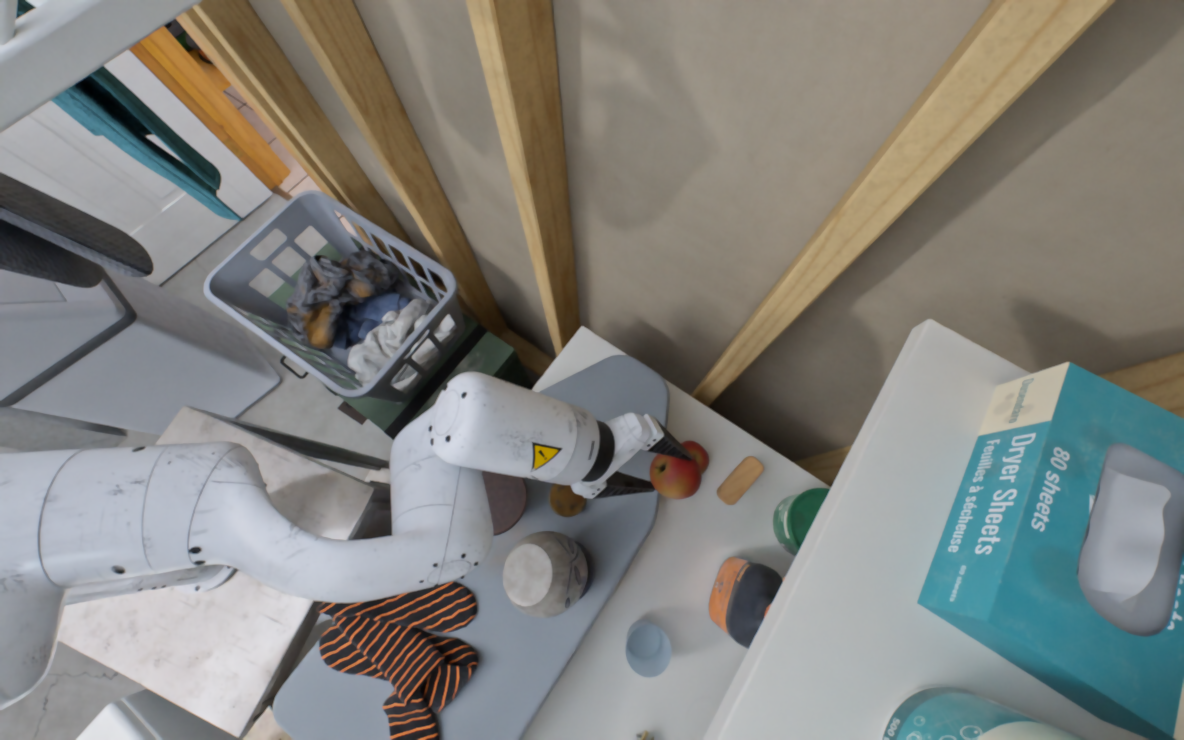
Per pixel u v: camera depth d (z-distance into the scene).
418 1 0.578
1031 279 0.393
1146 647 0.216
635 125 0.525
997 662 0.259
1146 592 0.233
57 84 0.232
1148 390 0.370
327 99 1.022
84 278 0.343
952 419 0.307
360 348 1.205
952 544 0.269
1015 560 0.229
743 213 0.535
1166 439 0.251
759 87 0.401
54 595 0.251
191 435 0.794
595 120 0.558
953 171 0.361
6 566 0.230
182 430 0.797
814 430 0.886
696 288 0.729
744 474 0.730
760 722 0.249
